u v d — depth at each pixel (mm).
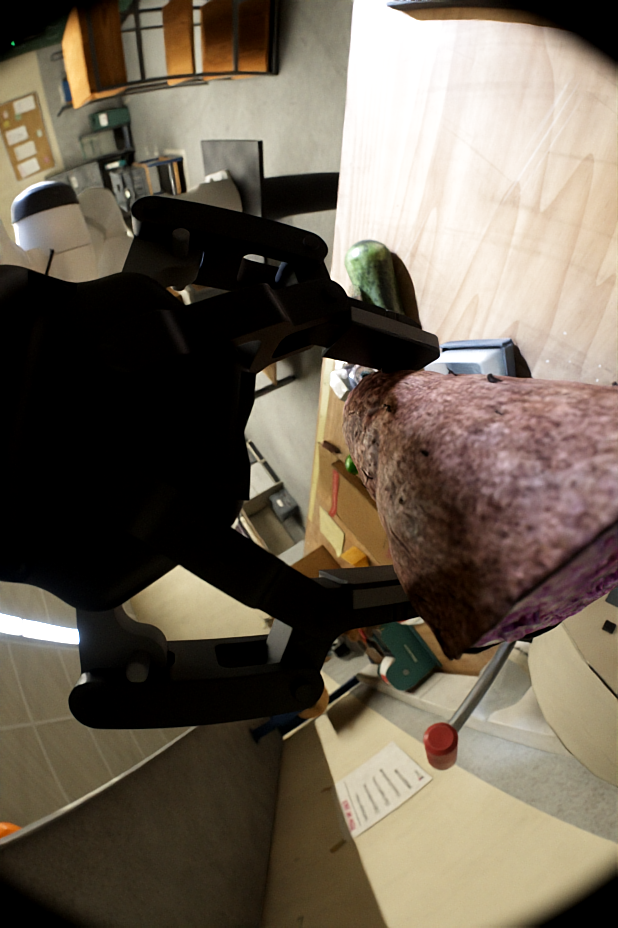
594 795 174
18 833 110
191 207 73
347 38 656
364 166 278
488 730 419
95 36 490
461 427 53
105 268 579
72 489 57
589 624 116
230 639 84
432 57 140
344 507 774
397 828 347
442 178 222
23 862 91
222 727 753
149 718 55
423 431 62
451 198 229
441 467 53
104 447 53
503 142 159
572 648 114
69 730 1622
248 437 5500
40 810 902
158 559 62
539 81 102
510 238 209
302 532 5164
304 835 454
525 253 206
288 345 99
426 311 333
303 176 693
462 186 213
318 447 780
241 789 556
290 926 200
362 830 386
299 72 925
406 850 284
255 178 543
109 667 60
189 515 60
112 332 56
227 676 63
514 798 263
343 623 73
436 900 167
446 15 99
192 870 234
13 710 1276
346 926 175
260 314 70
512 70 108
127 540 60
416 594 56
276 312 72
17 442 52
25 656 1703
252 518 5217
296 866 353
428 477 56
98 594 56
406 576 63
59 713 1654
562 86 93
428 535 54
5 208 2870
